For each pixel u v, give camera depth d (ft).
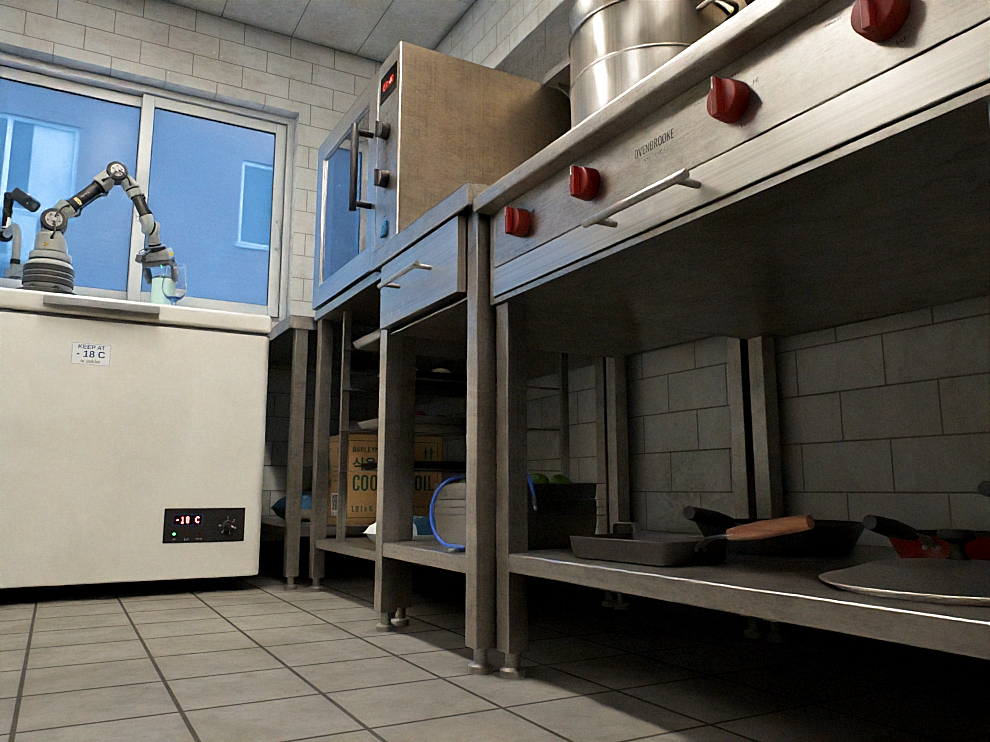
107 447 7.259
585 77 4.167
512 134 6.839
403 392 6.003
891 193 2.811
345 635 5.361
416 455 8.741
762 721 3.377
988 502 4.210
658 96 3.228
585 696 3.784
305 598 7.181
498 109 6.803
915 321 4.655
